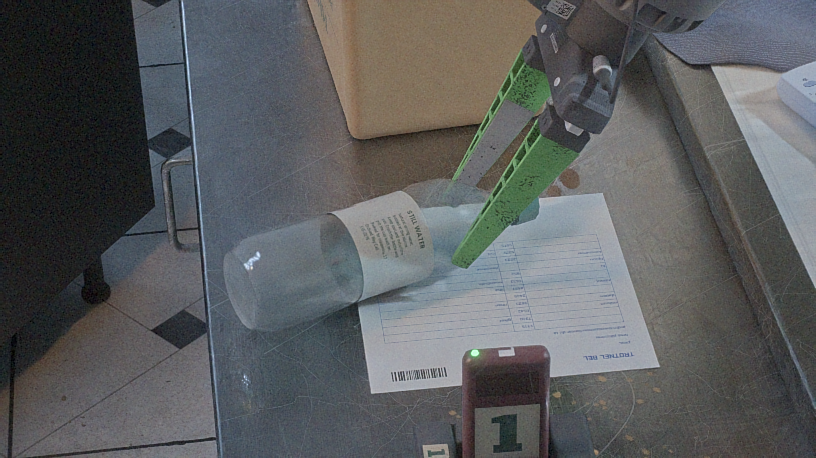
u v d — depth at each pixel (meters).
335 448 1.242
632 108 1.531
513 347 1.123
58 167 2.609
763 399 1.269
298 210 1.437
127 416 2.648
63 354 2.749
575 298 1.351
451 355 1.308
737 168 1.408
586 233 1.408
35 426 2.636
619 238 1.404
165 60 3.335
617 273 1.372
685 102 1.477
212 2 1.668
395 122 1.498
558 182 1.458
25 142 2.531
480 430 1.142
